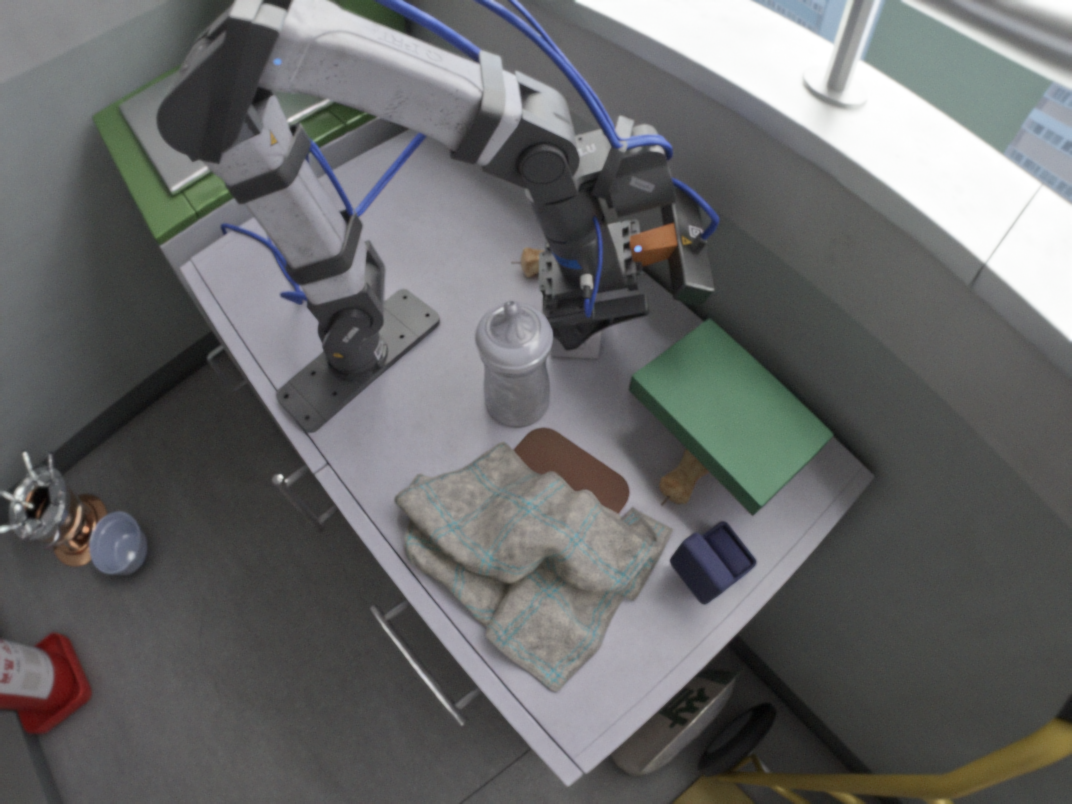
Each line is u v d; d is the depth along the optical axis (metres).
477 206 0.845
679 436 0.598
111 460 1.606
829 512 0.631
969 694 0.709
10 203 1.017
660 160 0.495
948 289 0.455
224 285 0.791
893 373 0.562
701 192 0.635
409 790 1.225
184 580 1.447
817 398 0.679
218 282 0.794
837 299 0.571
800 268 0.588
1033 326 0.391
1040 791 0.684
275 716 1.296
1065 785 0.638
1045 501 0.469
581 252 0.568
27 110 0.929
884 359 0.562
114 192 1.190
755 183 0.567
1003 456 0.491
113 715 1.270
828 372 0.640
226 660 1.355
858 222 0.496
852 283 0.543
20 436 1.387
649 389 0.600
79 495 1.549
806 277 0.588
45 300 1.222
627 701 0.549
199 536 1.503
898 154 0.458
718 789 1.204
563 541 0.544
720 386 0.601
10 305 1.155
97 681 1.308
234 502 1.549
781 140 0.498
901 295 0.502
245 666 1.350
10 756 0.913
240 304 0.774
